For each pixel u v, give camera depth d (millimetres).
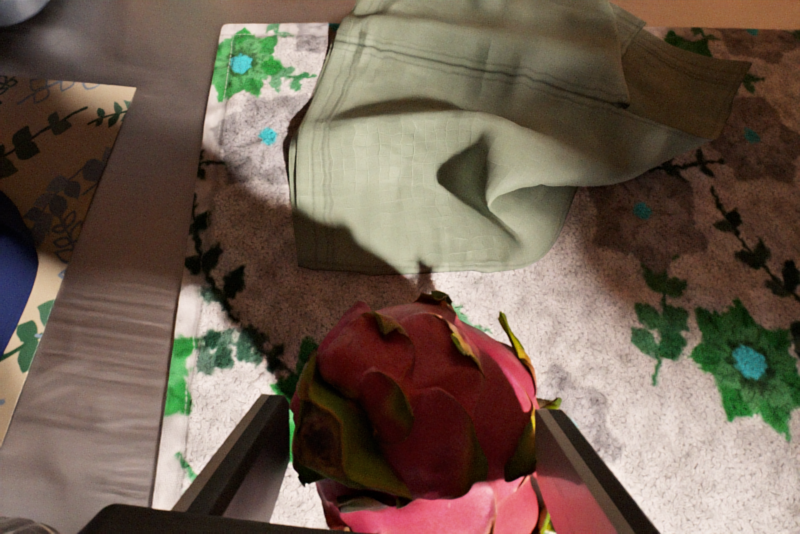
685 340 184
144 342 187
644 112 235
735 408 171
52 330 189
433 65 245
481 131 195
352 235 204
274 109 238
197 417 171
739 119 236
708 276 196
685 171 221
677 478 161
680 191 216
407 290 194
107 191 220
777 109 239
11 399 175
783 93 244
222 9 278
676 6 281
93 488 162
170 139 234
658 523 154
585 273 197
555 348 183
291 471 162
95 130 235
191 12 277
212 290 194
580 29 245
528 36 229
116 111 241
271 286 195
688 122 230
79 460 166
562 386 176
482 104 234
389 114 209
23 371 180
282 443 107
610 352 182
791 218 209
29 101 244
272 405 109
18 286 194
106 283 199
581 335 185
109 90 248
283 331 186
